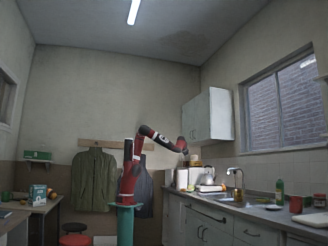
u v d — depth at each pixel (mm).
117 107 2847
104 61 2905
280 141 1746
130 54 3037
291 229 817
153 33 2512
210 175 2254
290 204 1085
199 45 2739
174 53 2980
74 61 2781
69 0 1910
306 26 1421
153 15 2177
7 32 1803
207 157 2877
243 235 1148
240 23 2216
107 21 2277
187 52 2936
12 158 2248
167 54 3015
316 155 1297
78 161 2416
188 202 1962
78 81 2752
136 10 2043
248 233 1059
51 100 2607
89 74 2812
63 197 2446
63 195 2451
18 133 2405
